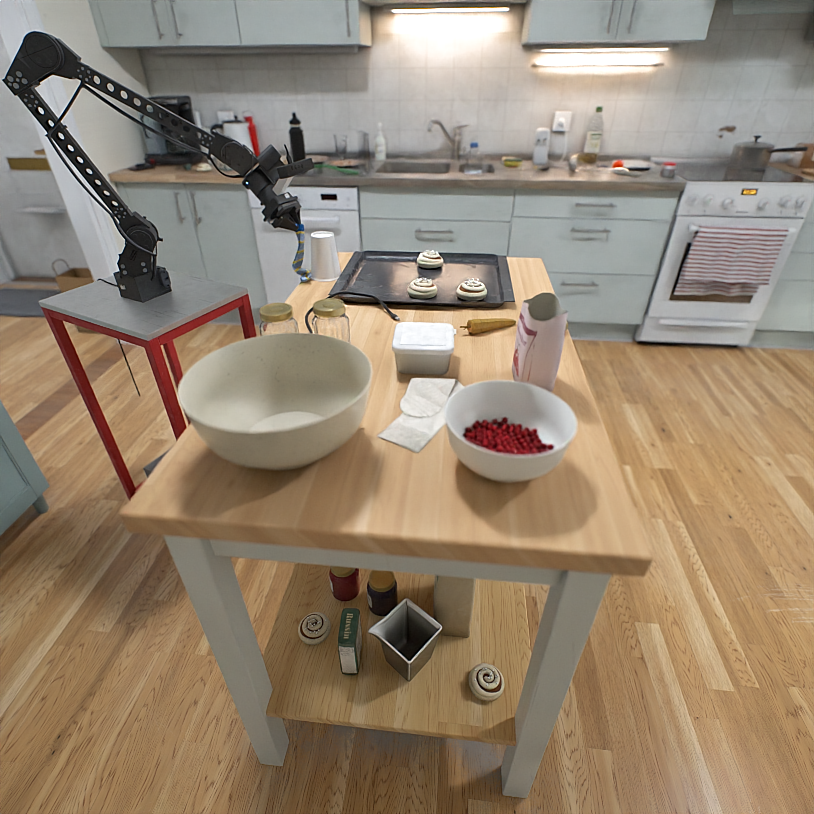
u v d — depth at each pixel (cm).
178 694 130.0
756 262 244.6
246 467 72.1
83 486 194.7
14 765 116.9
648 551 59.3
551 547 59.8
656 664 135.7
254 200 262.1
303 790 112.6
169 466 72.3
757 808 109.4
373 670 109.1
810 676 132.8
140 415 234.2
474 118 281.1
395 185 249.0
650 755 117.9
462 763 116.7
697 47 252.5
